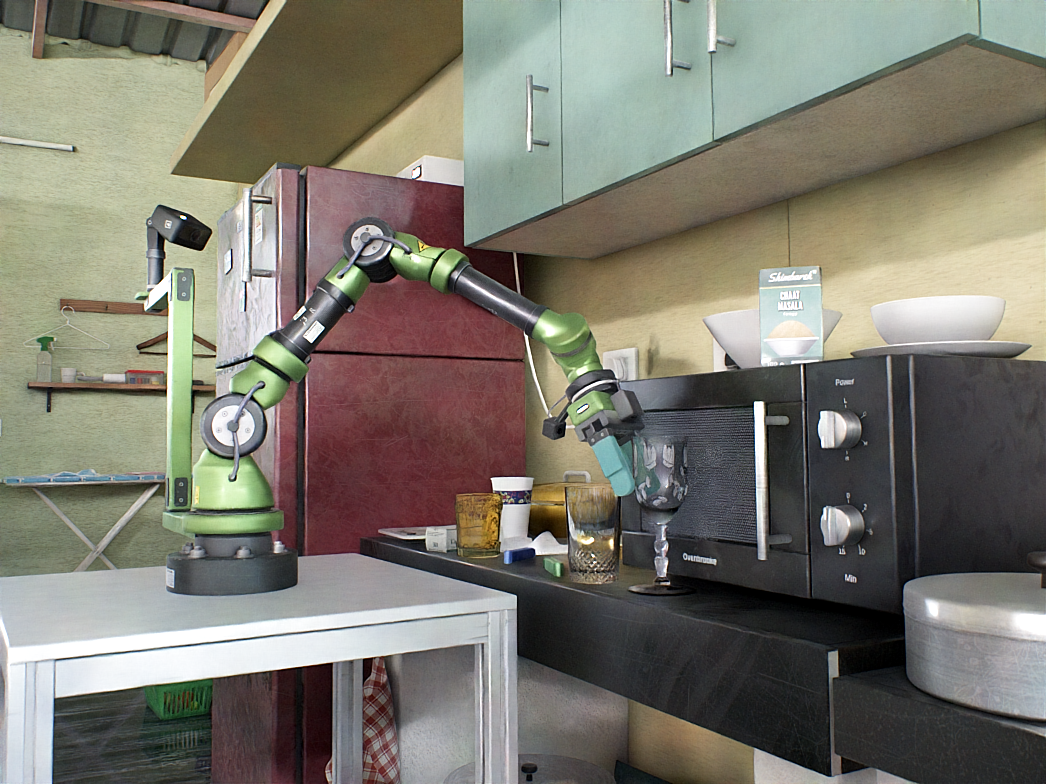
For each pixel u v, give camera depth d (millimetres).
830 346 1552
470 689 1836
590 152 1605
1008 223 1285
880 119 1241
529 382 2415
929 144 1348
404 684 1772
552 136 1716
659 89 1442
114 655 953
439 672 1807
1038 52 1040
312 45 2743
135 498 5016
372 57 2831
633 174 1496
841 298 1534
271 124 3415
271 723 1935
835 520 956
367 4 2490
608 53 1565
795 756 863
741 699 926
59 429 4860
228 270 2365
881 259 1467
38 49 4829
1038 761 593
